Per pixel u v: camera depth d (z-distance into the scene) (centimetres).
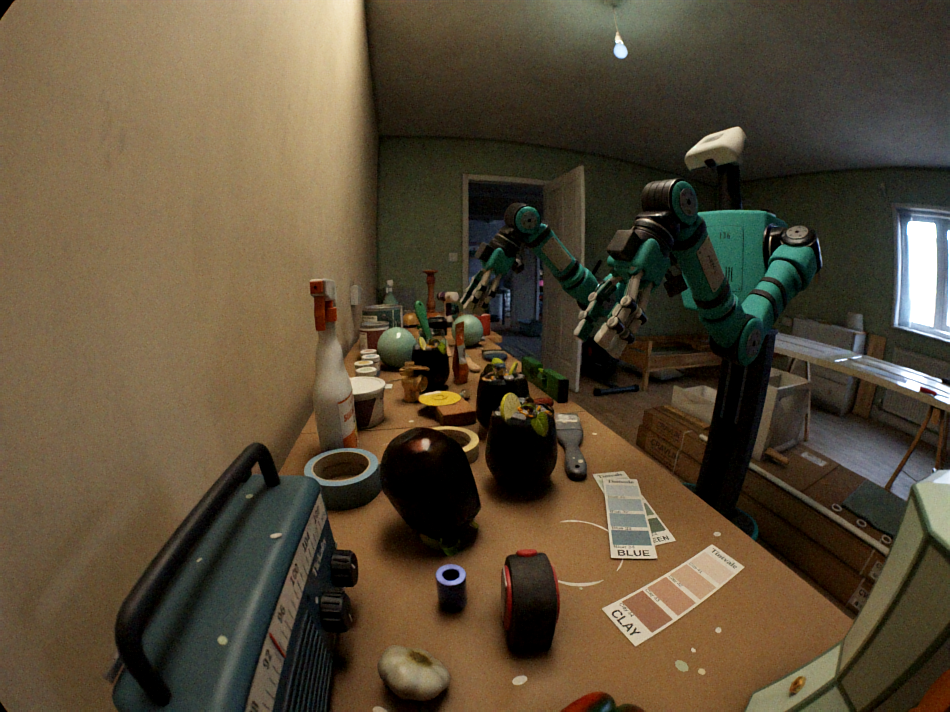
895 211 152.5
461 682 19.0
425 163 318.8
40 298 9.0
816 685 7.5
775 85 131.6
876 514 73.1
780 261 56.5
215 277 33.9
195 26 16.5
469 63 180.0
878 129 107.3
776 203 303.8
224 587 12.6
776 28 81.0
